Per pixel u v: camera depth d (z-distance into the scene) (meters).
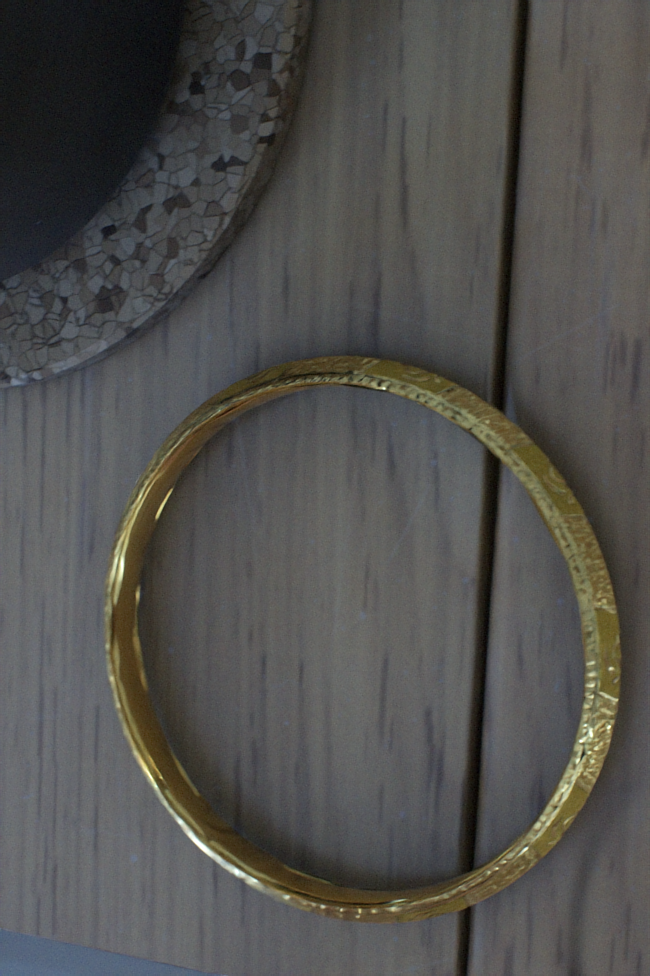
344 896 0.239
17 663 0.264
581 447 0.226
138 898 0.259
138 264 0.243
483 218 0.229
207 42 0.235
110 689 0.250
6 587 0.263
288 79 0.233
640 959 0.229
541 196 0.225
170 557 0.252
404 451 0.236
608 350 0.224
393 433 0.236
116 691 0.248
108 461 0.254
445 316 0.232
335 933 0.247
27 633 0.262
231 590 0.248
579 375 0.226
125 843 0.259
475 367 0.231
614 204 0.222
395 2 0.231
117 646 0.249
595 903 0.231
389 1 0.231
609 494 0.225
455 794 0.238
